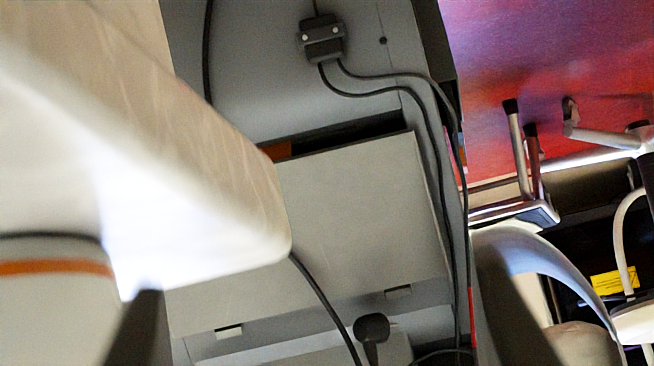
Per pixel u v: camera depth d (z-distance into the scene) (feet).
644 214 15.063
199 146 1.645
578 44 11.359
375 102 6.712
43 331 1.584
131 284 1.952
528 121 13.081
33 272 1.597
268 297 6.958
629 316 12.463
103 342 1.635
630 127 13.044
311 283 6.887
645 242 15.020
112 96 1.380
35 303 1.588
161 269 1.909
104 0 1.734
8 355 1.560
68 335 1.600
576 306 15.029
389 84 6.683
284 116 6.716
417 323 7.170
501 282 0.648
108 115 1.364
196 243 1.819
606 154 13.130
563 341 9.558
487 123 12.866
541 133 13.548
